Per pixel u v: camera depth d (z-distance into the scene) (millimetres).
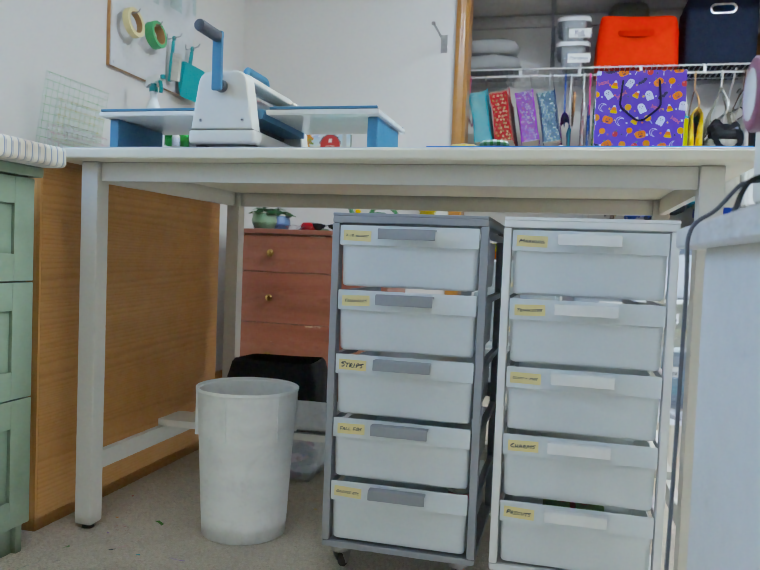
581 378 1408
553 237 1432
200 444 1746
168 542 1713
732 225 624
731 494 707
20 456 1589
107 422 2006
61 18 2450
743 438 672
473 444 1487
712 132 3376
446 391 1502
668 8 3919
